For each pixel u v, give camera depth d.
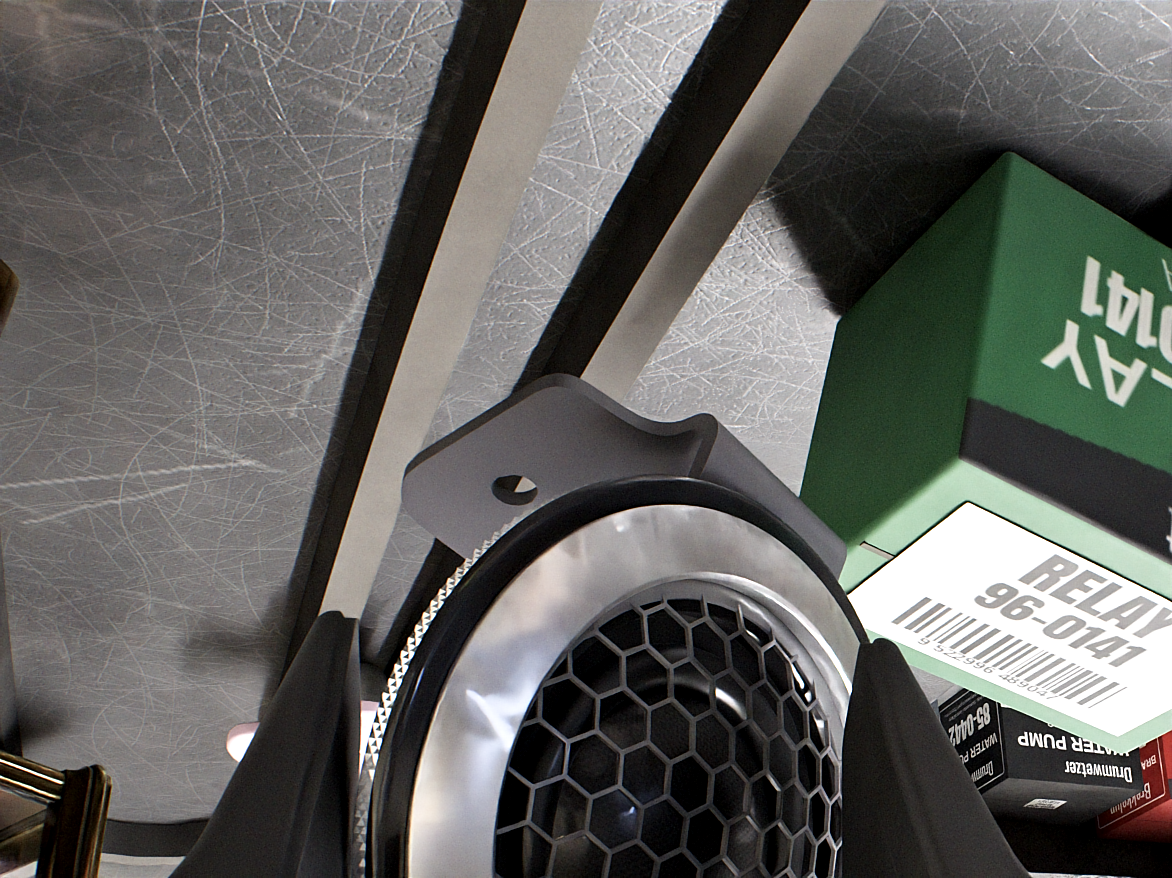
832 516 0.232
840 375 0.252
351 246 0.231
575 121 0.214
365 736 0.347
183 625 0.336
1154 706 0.254
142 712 0.376
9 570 0.303
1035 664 0.246
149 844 0.448
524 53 0.188
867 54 0.210
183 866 0.098
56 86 0.190
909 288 0.240
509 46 0.187
